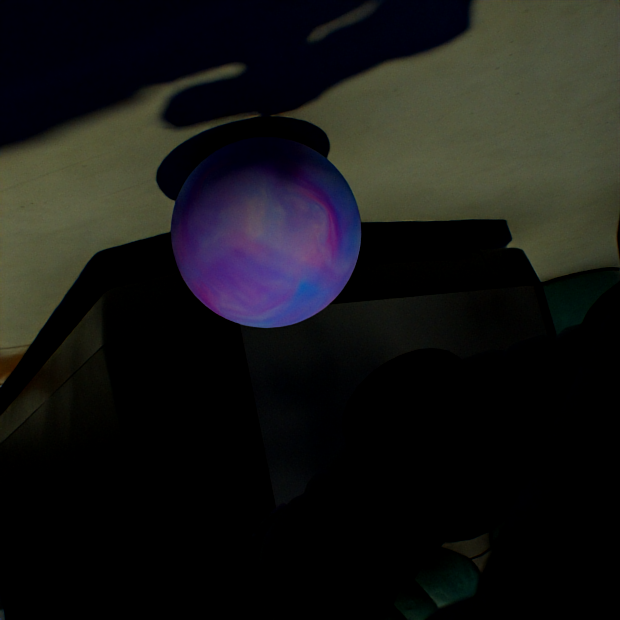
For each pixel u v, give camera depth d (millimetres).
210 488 149
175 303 158
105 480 170
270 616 144
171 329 156
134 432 153
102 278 193
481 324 197
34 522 250
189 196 121
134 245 174
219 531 148
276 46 106
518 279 211
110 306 161
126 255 180
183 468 151
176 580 147
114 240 167
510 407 52
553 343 54
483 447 52
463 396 54
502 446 52
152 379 155
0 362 257
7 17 105
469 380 55
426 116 142
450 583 63
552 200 222
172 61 104
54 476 215
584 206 238
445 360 59
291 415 158
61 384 194
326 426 162
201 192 119
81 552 199
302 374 162
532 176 194
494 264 209
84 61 101
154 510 150
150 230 167
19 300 194
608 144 183
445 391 56
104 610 186
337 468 57
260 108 123
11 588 313
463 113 144
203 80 110
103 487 172
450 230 228
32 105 106
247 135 132
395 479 54
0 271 170
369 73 120
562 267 339
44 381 216
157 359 156
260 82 115
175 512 149
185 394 154
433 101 136
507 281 208
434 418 55
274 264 116
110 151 125
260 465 151
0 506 309
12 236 151
